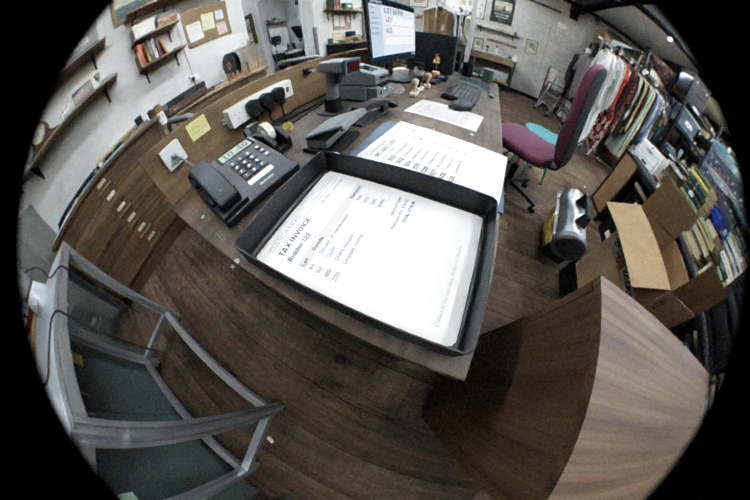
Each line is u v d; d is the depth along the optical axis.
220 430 0.307
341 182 0.359
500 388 0.312
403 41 0.707
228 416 0.371
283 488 0.454
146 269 0.968
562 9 1.262
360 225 0.305
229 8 0.825
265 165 0.363
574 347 0.189
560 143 0.740
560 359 0.205
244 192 0.327
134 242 0.814
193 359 0.757
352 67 0.416
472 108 0.599
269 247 0.284
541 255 1.129
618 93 0.918
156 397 0.471
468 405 0.383
